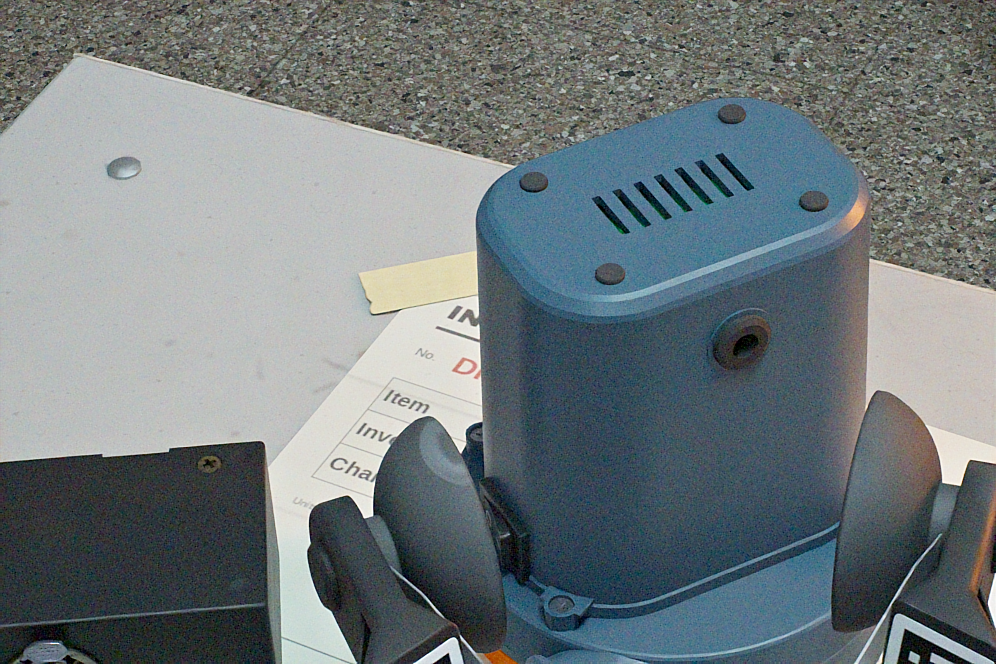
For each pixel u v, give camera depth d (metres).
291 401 0.770
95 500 0.688
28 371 0.784
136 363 0.784
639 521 0.633
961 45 2.133
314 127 0.859
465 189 0.834
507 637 0.660
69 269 0.815
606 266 0.603
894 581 0.469
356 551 0.464
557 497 0.633
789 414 0.635
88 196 0.839
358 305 0.798
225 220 0.828
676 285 0.600
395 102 2.112
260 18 2.199
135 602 0.662
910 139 2.052
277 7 2.209
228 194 0.837
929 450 0.474
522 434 0.632
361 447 0.754
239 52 2.168
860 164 2.033
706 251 0.607
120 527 0.681
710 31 2.160
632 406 0.612
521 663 0.661
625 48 2.149
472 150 2.065
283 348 0.786
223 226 0.826
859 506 0.462
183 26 2.196
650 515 0.633
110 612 0.660
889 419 0.470
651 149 0.633
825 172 0.625
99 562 0.673
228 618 0.662
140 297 0.805
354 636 0.470
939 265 1.948
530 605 0.655
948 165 2.028
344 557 0.463
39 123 0.867
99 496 0.689
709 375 0.616
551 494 0.634
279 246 0.818
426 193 0.833
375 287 0.801
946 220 1.983
